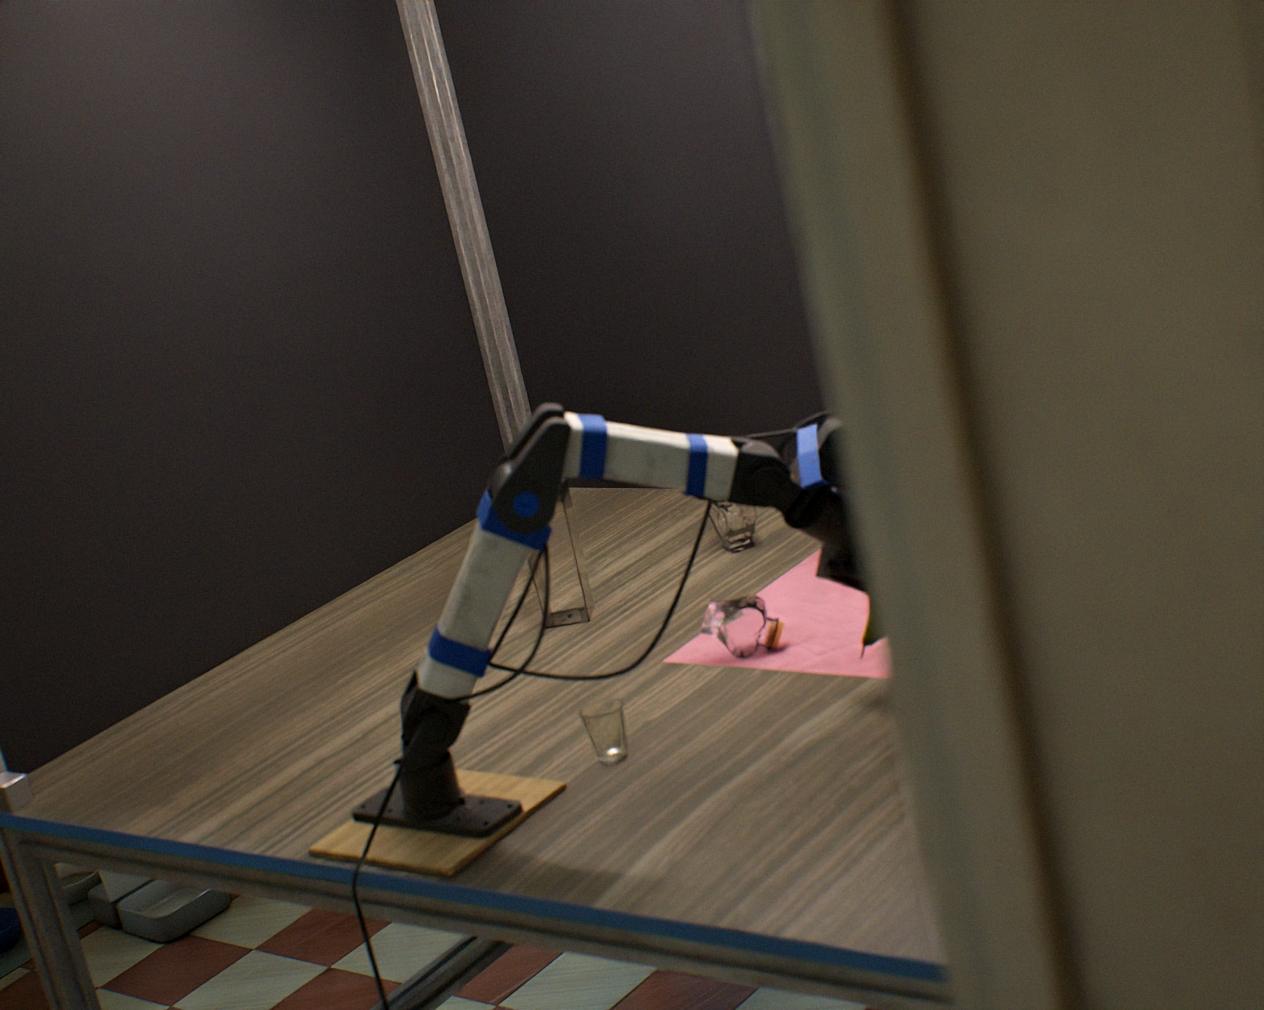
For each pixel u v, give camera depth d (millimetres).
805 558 2992
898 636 846
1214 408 730
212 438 3070
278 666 3028
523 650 2885
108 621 2933
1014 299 761
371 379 3311
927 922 1996
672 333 3313
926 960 1934
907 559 830
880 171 760
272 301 3154
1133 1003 841
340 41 3252
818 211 798
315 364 3221
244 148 3109
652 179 3231
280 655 3070
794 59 781
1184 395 735
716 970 2107
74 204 2881
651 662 2748
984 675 811
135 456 2965
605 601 2998
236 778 2674
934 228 767
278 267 3162
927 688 847
